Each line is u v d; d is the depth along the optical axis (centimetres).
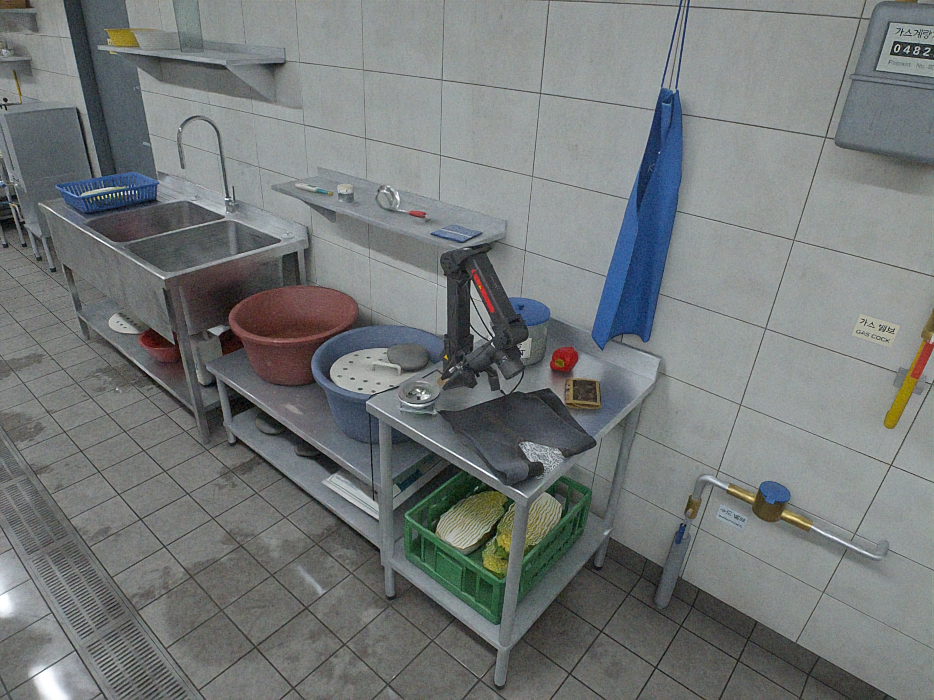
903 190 128.2
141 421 288.7
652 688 183.6
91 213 301.2
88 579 215.2
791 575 180.4
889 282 136.4
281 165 277.5
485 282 150.8
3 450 264.5
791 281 150.9
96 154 424.2
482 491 223.6
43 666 178.3
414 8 196.5
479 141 199.2
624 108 163.1
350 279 273.9
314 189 235.8
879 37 109.1
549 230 193.8
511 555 152.2
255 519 237.8
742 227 154.3
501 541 181.6
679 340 177.6
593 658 192.0
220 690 176.4
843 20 124.1
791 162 141.1
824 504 165.7
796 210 144.2
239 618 198.3
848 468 157.7
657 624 204.0
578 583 218.1
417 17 197.0
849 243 139.1
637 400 175.7
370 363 225.8
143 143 374.2
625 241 161.1
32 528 226.5
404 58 207.0
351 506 229.2
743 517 184.3
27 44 442.8
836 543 158.4
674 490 198.1
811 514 169.4
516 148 190.8
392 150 227.0
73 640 186.8
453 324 165.8
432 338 232.7
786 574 181.5
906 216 129.6
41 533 232.4
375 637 195.2
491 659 190.3
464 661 189.3
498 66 184.0
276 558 221.4
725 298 163.9
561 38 167.5
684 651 195.2
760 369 164.4
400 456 207.7
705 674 188.1
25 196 437.4
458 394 171.9
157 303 246.9
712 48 143.2
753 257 155.0
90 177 436.2
